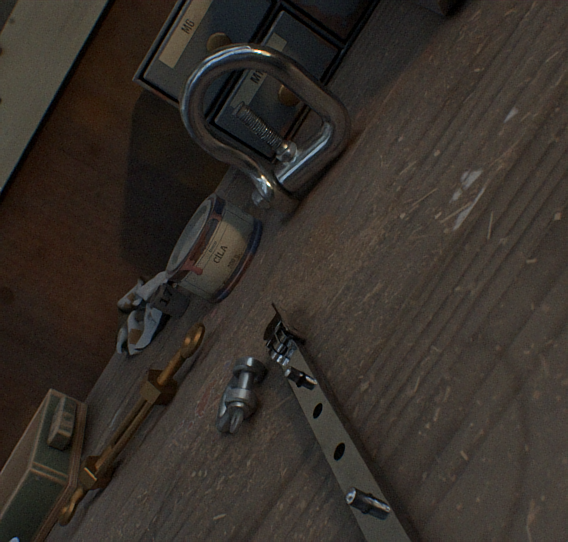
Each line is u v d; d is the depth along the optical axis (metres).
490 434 0.213
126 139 0.820
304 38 0.590
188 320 0.618
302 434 0.320
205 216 0.539
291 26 0.585
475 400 0.227
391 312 0.305
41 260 0.845
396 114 0.423
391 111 0.433
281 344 0.360
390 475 0.246
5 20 0.737
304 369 0.331
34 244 0.838
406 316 0.292
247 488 0.342
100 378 0.853
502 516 0.192
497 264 0.254
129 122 0.815
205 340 0.539
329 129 0.457
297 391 0.325
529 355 0.215
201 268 0.531
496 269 0.253
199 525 0.370
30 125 0.774
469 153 0.316
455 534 0.204
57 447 0.702
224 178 0.805
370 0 0.591
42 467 0.662
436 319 0.271
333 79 0.601
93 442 0.703
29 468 0.650
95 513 0.564
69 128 0.804
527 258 0.240
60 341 0.881
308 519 0.278
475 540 0.196
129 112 0.811
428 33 0.448
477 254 0.269
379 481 0.238
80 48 0.759
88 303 0.873
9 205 0.818
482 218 0.278
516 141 0.286
